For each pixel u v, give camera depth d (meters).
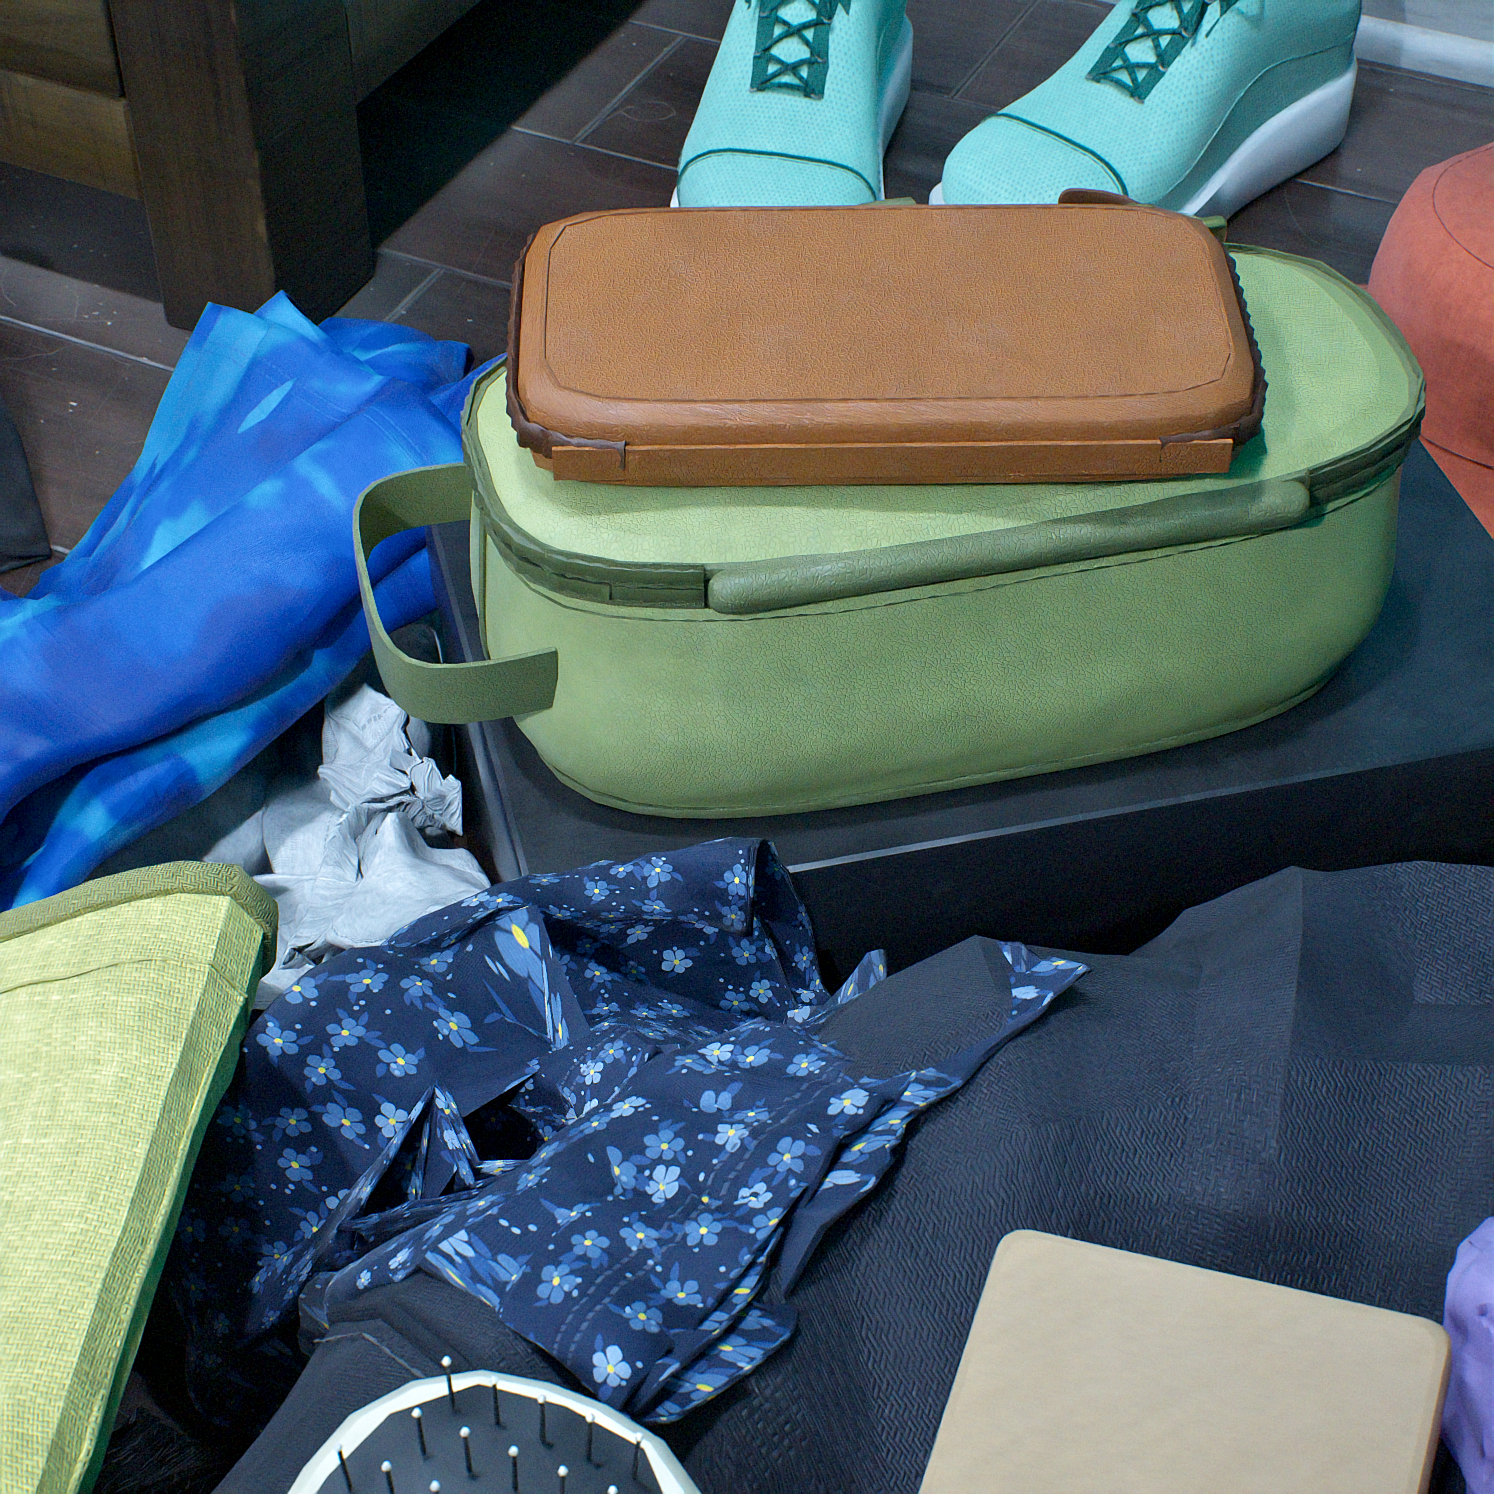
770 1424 0.521
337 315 1.192
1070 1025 0.581
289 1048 0.636
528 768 0.746
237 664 0.830
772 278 0.700
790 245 0.711
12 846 0.846
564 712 0.704
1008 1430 0.482
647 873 0.687
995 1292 0.500
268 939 0.656
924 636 0.694
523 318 0.691
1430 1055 0.567
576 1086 0.646
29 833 0.844
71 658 0.835
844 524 0.674
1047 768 0.742
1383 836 0.769
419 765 0.848
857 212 0.722
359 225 1.188
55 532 1.074
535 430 0.665
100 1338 0.542
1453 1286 0.499
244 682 0.833
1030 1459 0.478
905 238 0.713
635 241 0.712
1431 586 0.807
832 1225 0.548
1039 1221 0.552
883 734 0.708
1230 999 0.583
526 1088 0.655
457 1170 0.635
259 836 0.906
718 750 0.703
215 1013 0.621
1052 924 0.764
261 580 0.835
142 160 1.126
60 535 1.073
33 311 1.194
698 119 1.198
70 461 1.110
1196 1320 0.487
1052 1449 0.478
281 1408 0.546
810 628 0.684
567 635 0.689
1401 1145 0.556
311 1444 0.505
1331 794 0.750
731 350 0.678
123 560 0.921
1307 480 0.698
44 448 1.117
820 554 0.672
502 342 1.176
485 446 0.706
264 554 0.840
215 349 0.954
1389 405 0.718
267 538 0.840
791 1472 0.519
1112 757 0.746
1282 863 0.766
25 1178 0.569
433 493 0.758
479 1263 0.530
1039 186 1.165
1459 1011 0.589
